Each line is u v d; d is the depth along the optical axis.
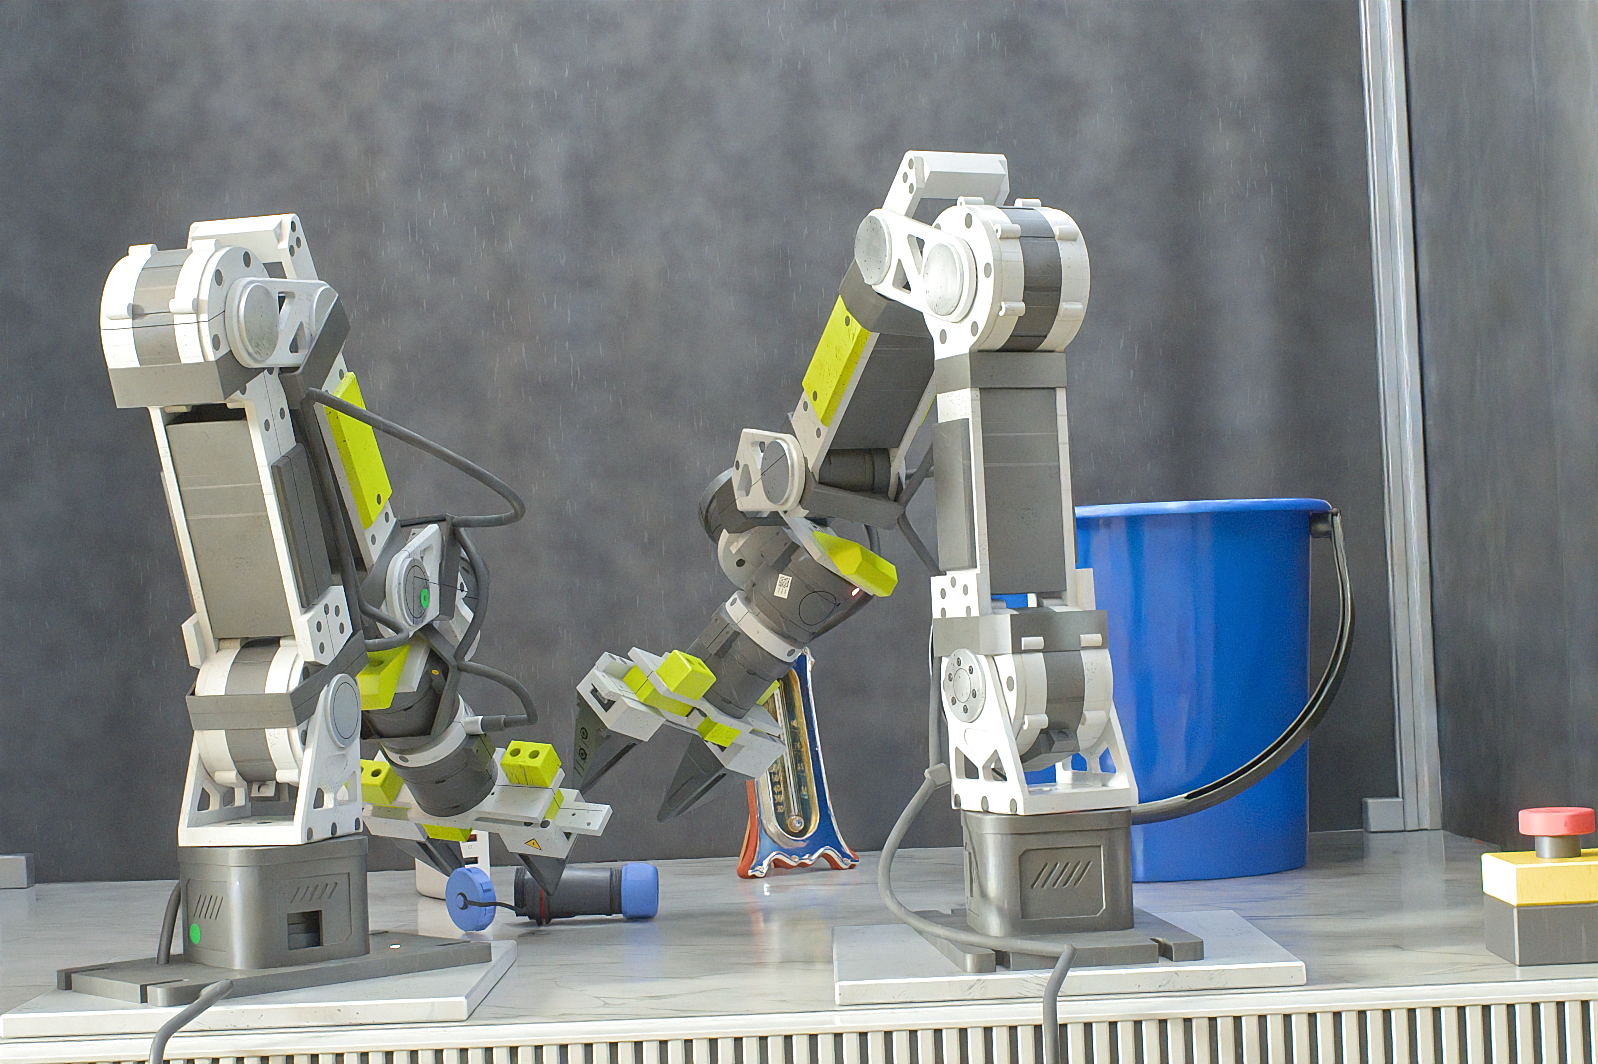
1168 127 2.305
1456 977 1.424
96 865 2.297
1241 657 1.954
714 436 2.296
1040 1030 1.378
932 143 2.304
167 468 1.506
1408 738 2.253
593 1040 1.374
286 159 2.307
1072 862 1.499
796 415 1.730
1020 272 1.522
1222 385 2.302
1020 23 2.310
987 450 1.544
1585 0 1.771
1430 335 2.231
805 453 1.721
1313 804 2.283
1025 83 2.309
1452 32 2.139
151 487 2.296
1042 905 1.497
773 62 2.308
